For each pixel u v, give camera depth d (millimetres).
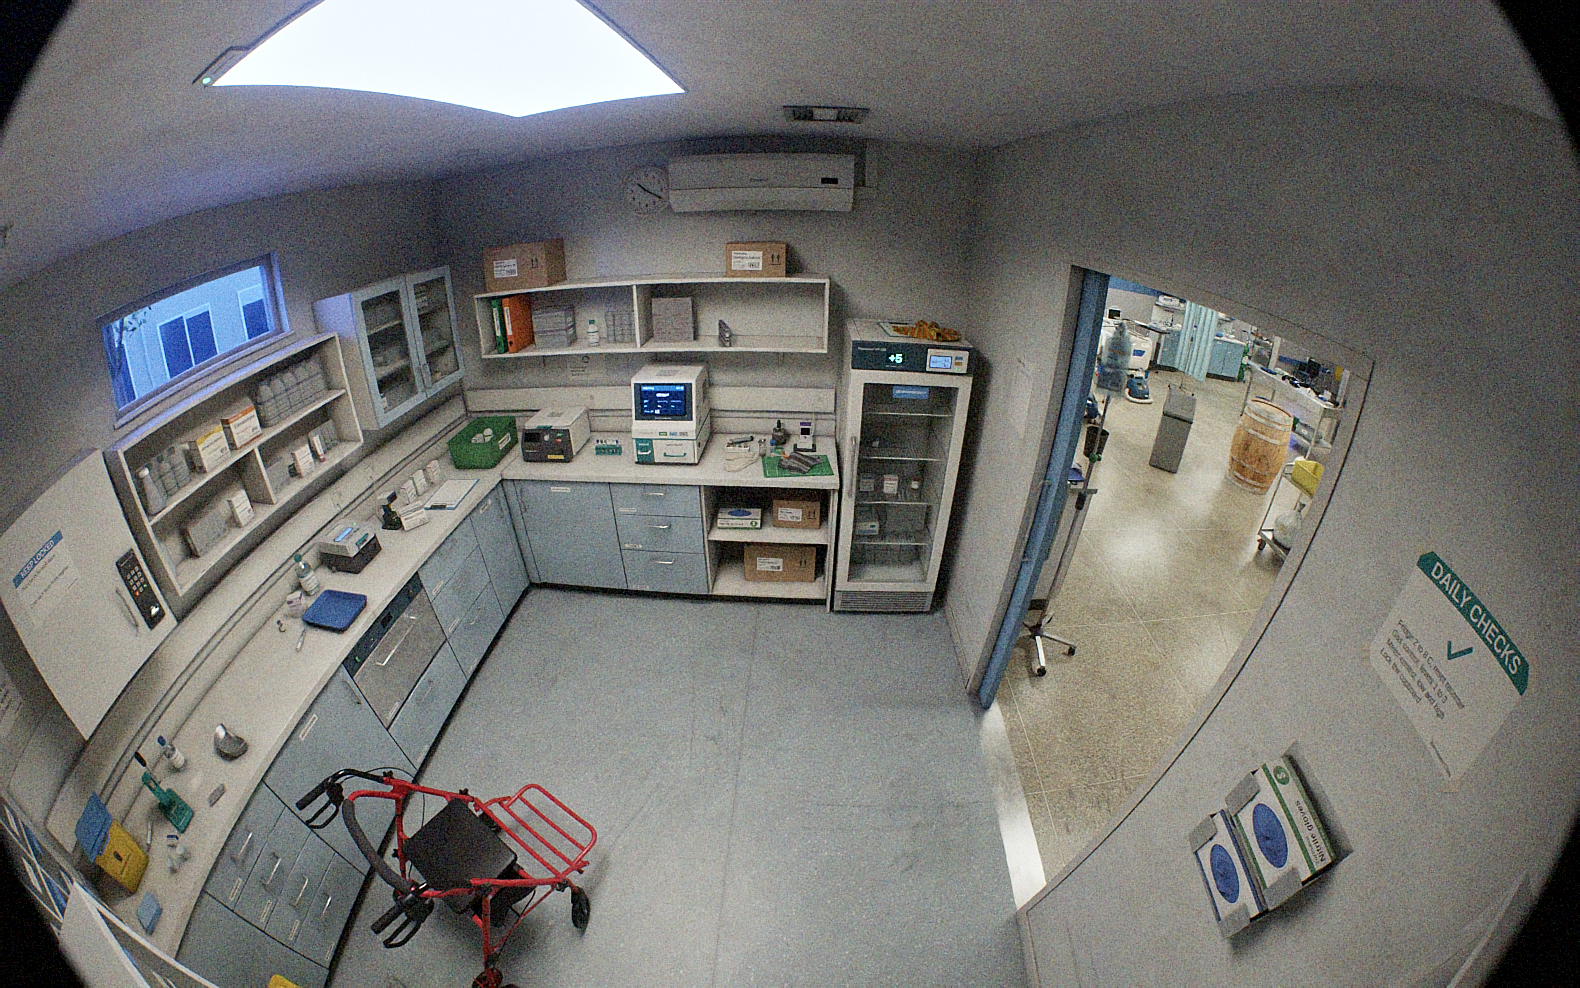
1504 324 180
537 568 3088
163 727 844
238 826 804
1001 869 1694
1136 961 780
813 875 1738
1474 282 223
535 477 2750
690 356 3006
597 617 3046
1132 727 2241
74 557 483
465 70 823
